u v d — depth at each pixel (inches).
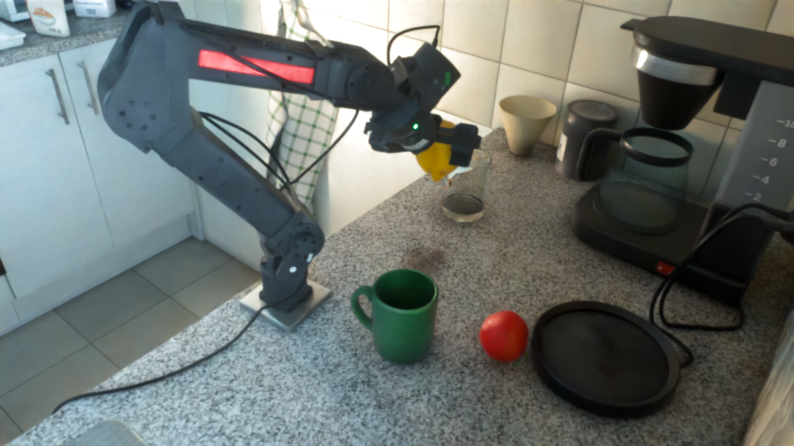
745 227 32.02
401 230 39.12
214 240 95.17
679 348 31.31
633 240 36.28
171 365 29.24
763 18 36.81
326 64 25.36
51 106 69.78
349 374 29.15
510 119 45.69
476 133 32.66
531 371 29.70
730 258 33.24
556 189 43.99
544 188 44.05
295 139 66.92
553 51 46.19
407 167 61.41
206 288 87.30
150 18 21.89
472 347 30.88
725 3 37.71
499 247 37.97
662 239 36.48
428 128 31.07
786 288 35.61
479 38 49.73
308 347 30.50
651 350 30.27
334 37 59.92
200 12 71.81
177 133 24.40
